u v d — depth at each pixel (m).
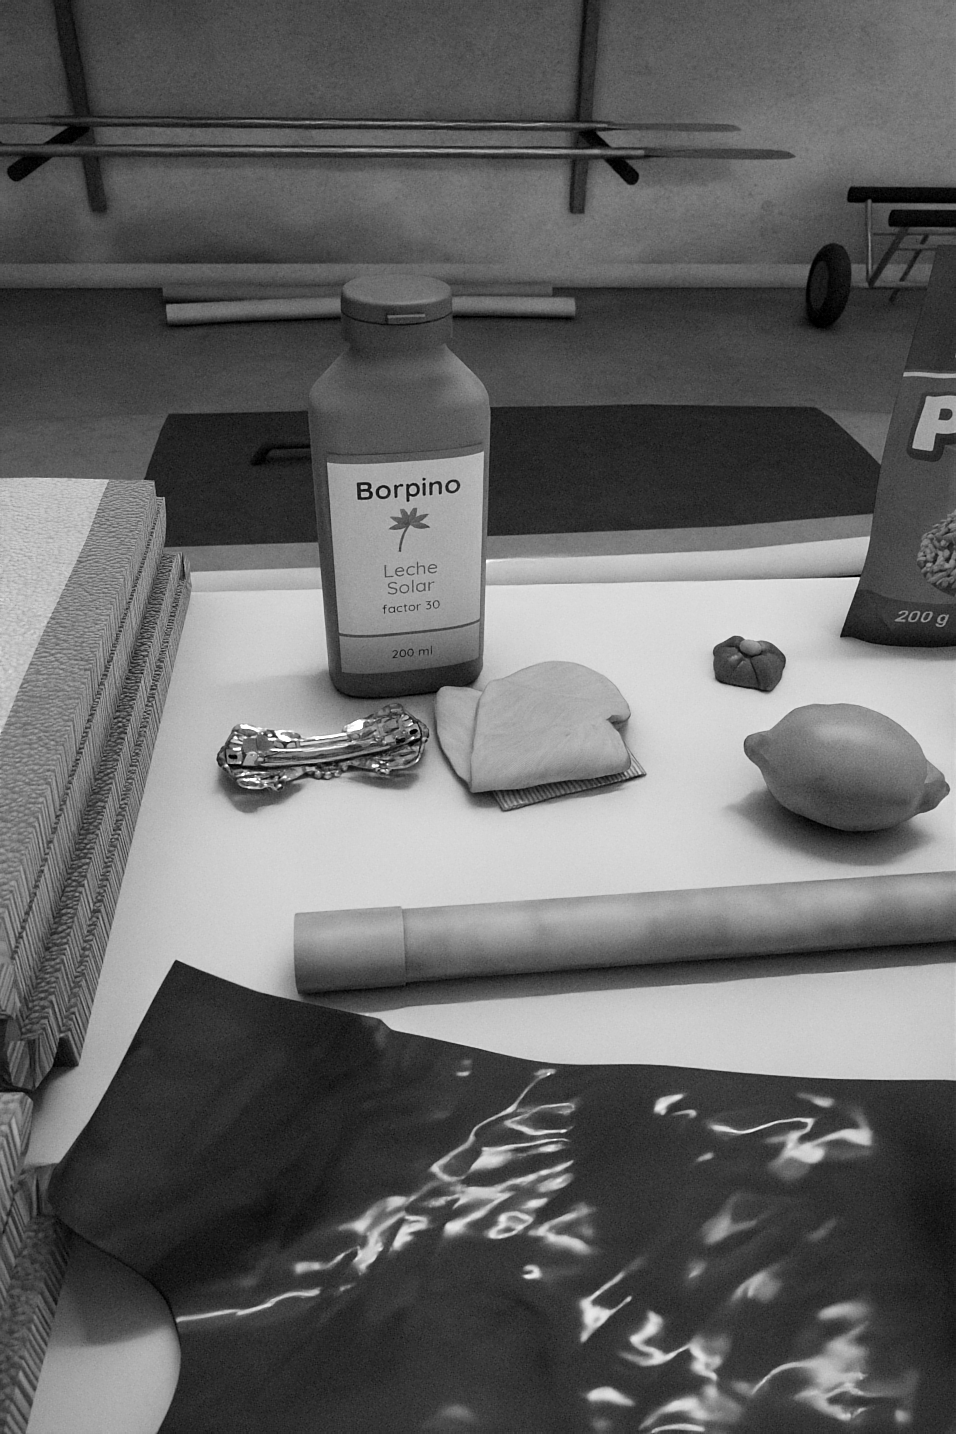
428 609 0.449
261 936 0.363
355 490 0.410
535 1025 0.336
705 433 2.278
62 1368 0.253
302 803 0.418
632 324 3.391
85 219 3.473
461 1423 0.228
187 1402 0.236
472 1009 0.340
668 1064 0.325
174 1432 0.227
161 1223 0.251
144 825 0.406
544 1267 0.273
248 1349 0.252
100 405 2.737
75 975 0.330
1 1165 0.239
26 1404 0.243
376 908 0.345
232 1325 0.258
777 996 0.347
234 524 1.903
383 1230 0.280
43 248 3.517
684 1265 0.268
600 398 2.849
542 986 0.348
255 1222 0.268
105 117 3.122
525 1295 0.265
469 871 0.390
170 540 1.860
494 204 3.542
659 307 3.550
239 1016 0.259
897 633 0.514
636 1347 0.257
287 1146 0.269
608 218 3.596
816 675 0.497
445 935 0.335
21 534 0.437
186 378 2.911
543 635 0.521
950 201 3.366
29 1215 0.268
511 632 0.522
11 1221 0.256
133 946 0.358
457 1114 0.302
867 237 3.348
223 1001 0.259
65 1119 0.306
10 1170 0.246
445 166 3.460
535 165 3.479
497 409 2.395
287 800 0.419
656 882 0.387
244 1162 0.261
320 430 0.398
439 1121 0.299
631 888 0.384
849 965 0.358
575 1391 0.248
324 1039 0.273
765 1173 0.280
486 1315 0.254
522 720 0.445
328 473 0.407
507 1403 0.235
